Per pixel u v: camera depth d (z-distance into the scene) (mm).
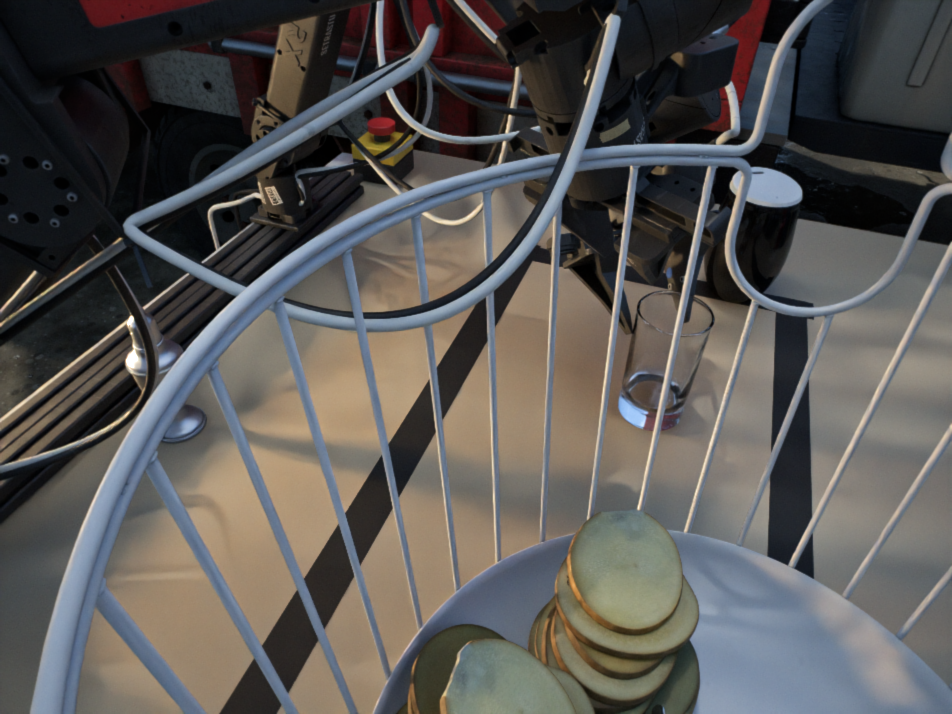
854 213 2473
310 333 720
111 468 160
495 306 764
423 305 298
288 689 438
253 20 287
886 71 1103
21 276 337
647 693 377
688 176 505
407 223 905
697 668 406
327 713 427
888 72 1103
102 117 323
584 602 397
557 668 377
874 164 2806
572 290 792
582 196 405
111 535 153
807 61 1420
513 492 564
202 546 200
